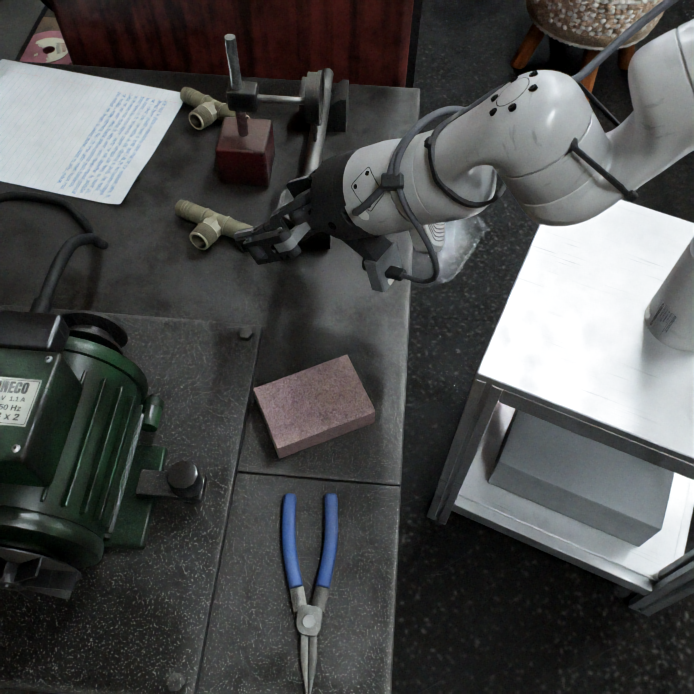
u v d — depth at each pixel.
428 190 0.503
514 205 1.858
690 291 0.830
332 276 0.774
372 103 0.931
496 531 1.387
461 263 1.750
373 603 0.589
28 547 0.504
